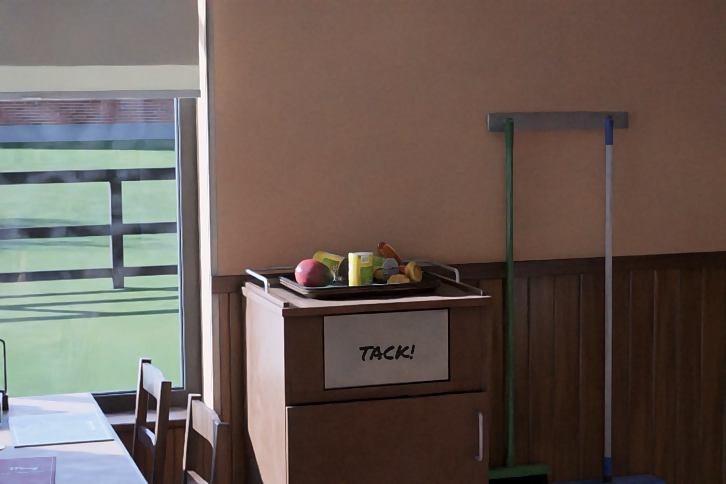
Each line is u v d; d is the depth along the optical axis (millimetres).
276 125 5076
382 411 4686
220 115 5016
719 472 5719
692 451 5675
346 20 5112
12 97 4765
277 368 4672
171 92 4913
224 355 5099
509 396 5346
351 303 4647
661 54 5475
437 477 4764
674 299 5588
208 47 4985
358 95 5151
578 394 5511
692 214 5578
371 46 5147
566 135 5396
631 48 5437
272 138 5077
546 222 5406
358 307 4629
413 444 4728
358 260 4840
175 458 5086
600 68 5409
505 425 5435
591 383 5521
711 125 5565
